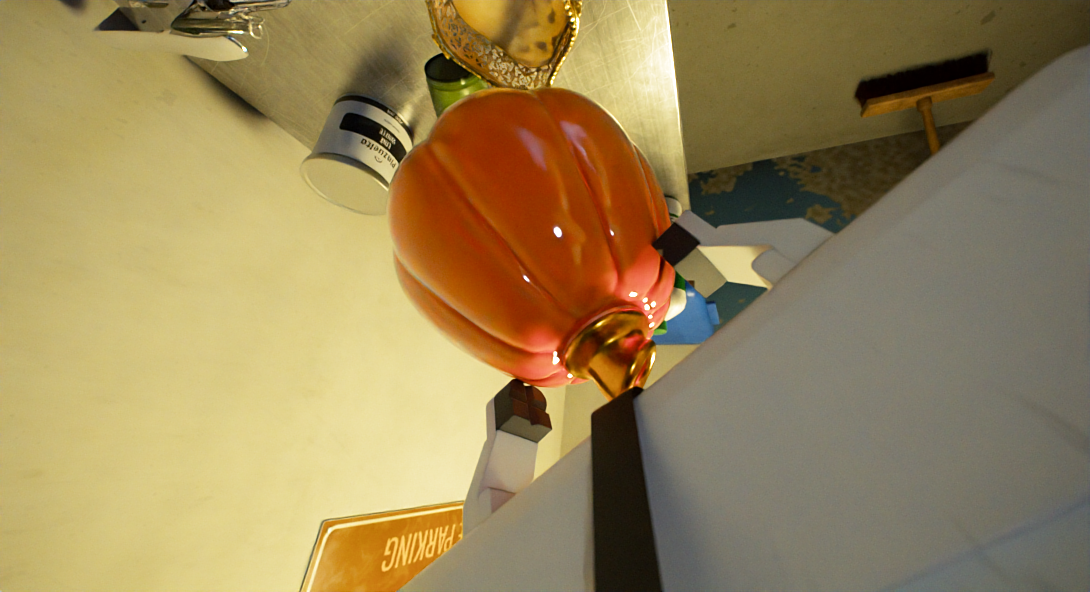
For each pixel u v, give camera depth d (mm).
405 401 701
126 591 359
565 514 68
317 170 419
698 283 98
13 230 314
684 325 1062
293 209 532
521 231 96
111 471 355
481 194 100
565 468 74
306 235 547
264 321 487
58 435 328
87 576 338
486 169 100
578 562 61
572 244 95
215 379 435
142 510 373
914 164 1306
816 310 53
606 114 121
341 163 401
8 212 312
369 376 631
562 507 69
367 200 467
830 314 51
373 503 621
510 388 122
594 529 57
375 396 640
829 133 1400
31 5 330
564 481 72
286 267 517
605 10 336
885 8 1008
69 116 346
